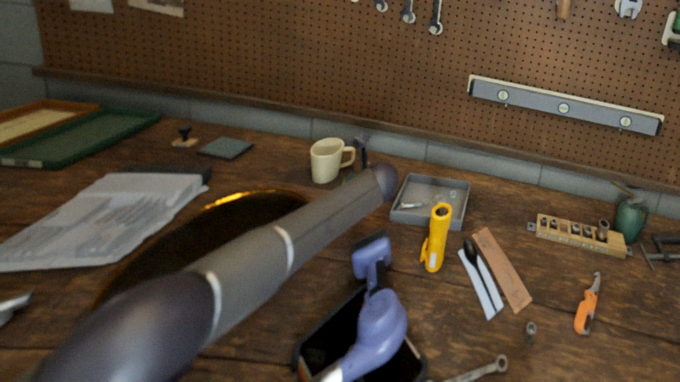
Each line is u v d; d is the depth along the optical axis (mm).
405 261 888
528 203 1116
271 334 735
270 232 476
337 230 564
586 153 1135
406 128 1155
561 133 1125
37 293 778
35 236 836
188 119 1236
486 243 958
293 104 1176
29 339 720
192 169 1001
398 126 1156
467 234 980
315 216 535
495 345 767
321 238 532
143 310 360
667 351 825
